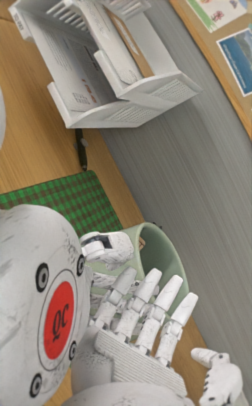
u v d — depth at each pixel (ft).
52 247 0.339
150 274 0.951
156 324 0.896
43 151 1.987
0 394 0.269
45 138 2.064
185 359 2.402
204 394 0.613
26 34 1.657
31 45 2.419
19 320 0.279
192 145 2.647
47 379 0.344
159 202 2.842
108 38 1.757
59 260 0.359
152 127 2.734
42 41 1.744
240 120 2.468
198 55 2.473
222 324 2.847
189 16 2.386
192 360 2.496
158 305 0.933
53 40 1.884
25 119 1.957
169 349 0.855
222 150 2.568
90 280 0.881
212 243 2.745
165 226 2.864
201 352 0.803
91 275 0.885
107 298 0.885
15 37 2.251
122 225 2.459
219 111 2.513
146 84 1.558
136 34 2.498
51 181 1.921
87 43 2.412
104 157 2.688
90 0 1.849
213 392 0.603
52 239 0.342
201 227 2.753
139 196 2.895
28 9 1.751
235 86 2.389
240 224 2.629
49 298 0.339
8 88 1.926
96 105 2.009
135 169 2.859
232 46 2.323
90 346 0.655
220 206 2.662
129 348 0.705
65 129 2.333
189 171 2.698
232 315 2.797
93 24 1.633
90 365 0.587
